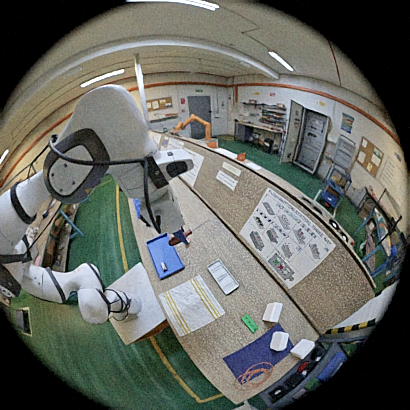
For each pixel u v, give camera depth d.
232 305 0.424
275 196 0.490
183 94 3.483
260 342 0.264
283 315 0.329
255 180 0.572
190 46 0.874
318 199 1.886
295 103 1.609
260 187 0.552
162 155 0.184
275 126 3.261
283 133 3.138
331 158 1.931
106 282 1.173
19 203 0.058
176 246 0.671
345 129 1.033
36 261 0.482
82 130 0.081
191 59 1.721
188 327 0.369
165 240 0.700
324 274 0.270
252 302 0.417
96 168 0.109
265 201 0.533
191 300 0.460
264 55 0.964
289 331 0.257
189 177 1.046
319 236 0.318
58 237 1.701
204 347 0.294
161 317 0.476
